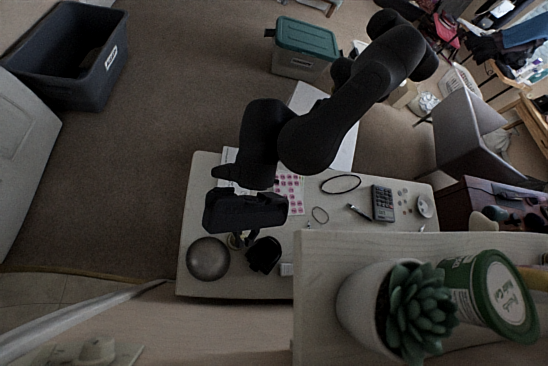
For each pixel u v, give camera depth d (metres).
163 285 0.975
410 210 0.934
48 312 0.956
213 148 1.599
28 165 1.052
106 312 0.357
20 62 1.032
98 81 1.256
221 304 0.632
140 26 1.843
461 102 1.694
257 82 1.939
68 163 1.255
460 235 0.293
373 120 2.181
